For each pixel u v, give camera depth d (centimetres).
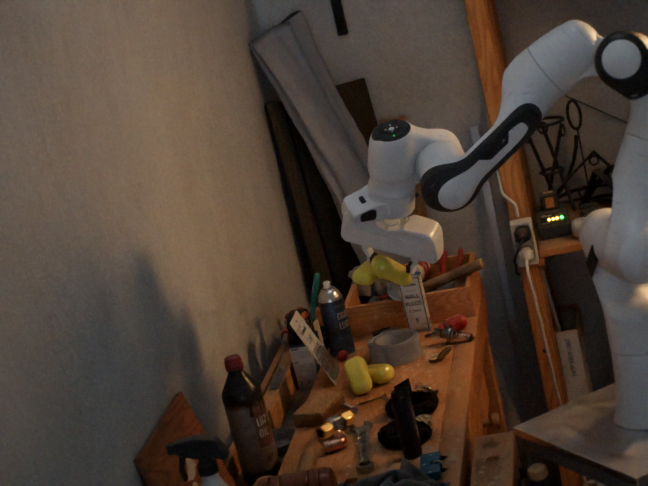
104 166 236.3
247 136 343.9
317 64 369.0
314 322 313.5
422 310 307.8
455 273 318.7
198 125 300.7
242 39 358.3
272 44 364.9
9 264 191.5
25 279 195.8
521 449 261.8
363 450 248.8
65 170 218.7
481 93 380.0
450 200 245.6
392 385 280.5
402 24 377.7
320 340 315.1
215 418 273.8
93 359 215.2
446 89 381.0
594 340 395.0
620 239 234.6
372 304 314.2
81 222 220.9
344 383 288.2
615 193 239.7
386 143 247.8
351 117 370.8
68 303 210.0
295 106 362.8
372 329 315.9
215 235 298.4
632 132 238.8
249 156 341.4
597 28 370.7
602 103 376.1
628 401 247.9
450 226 391.4
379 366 282.8
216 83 323.3
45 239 205.4
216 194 305.4
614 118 376.9
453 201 245.8
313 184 372.7
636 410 247.0
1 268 188.6
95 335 217.9
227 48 340.5
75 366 207.9
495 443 240.4
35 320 196.2
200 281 280.8
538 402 402.2
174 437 239.7
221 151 316.7
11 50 205.0
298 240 379.3
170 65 288.0
